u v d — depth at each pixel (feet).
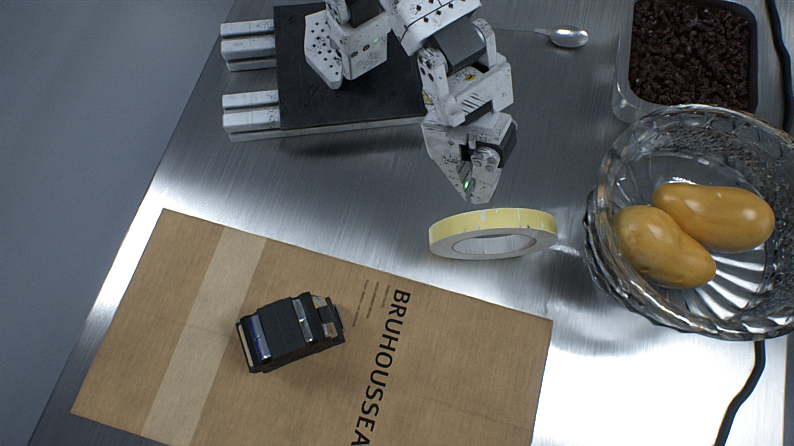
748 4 2.038
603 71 2.182
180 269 1.886
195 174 2.016
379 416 1.738
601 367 1.809
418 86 1.973
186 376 1.771
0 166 5.046
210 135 2.069
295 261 1.900
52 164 5.058
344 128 2.055
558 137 2.084
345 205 1.984
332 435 1.718
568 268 1.917
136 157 5.092
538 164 2.046
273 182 2.010
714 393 1.786
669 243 1.484
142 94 5.310
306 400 1.751
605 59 2.201
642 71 1.988
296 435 1.717
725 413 1.766
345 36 1.610
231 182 2.008
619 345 1.833
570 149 2.068
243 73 2.159
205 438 1.711
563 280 1.903
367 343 1.812
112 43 5.496
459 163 1.450
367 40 1.689
